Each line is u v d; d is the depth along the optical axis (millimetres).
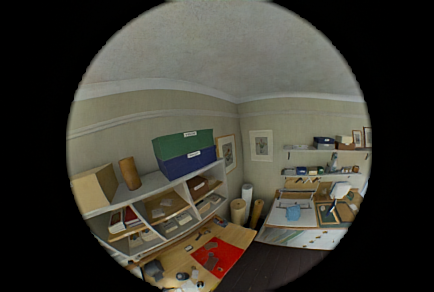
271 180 1153
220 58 321
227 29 95
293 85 493
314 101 473
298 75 296
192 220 423
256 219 1032
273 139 1049
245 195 1165
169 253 236
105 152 158
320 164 553
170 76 396
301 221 344
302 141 759
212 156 538
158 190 269
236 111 1254
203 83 640
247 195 1155
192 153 427
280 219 558
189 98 649
